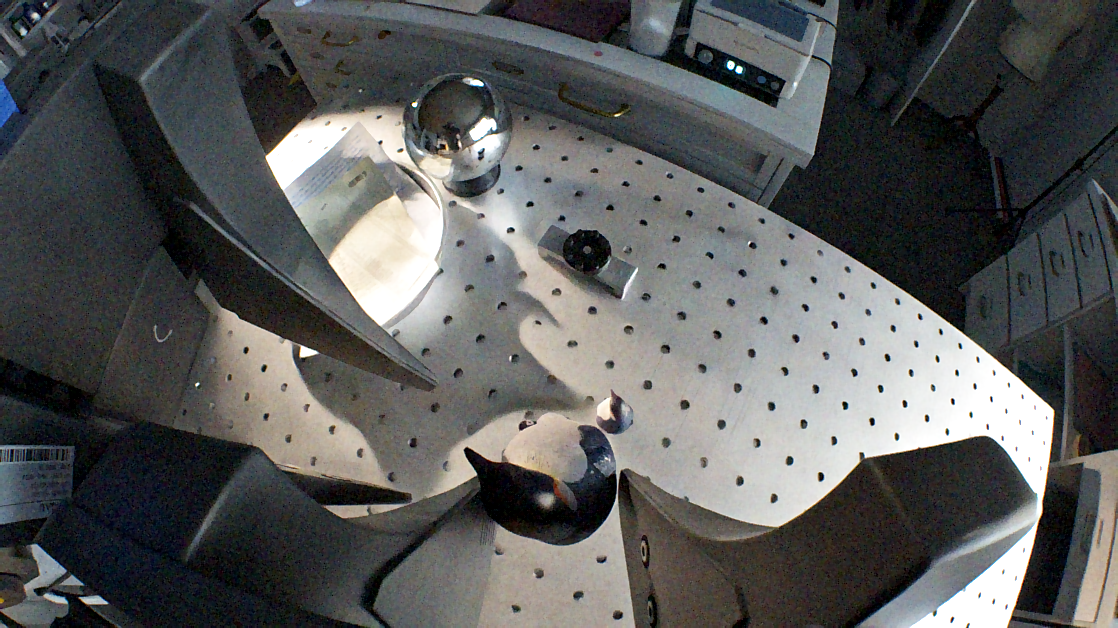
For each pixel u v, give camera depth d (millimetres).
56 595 137
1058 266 745
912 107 1844
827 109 1805
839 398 465
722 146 661
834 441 452
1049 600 508
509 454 114
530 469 95
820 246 545
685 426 469
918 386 459
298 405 499
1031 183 1360
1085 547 345
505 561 424
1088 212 605
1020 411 419
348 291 96
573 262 506
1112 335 534
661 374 493
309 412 495
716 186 588
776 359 490
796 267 534
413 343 523
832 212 1563
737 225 562
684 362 496
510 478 90
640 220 573
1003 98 1403
